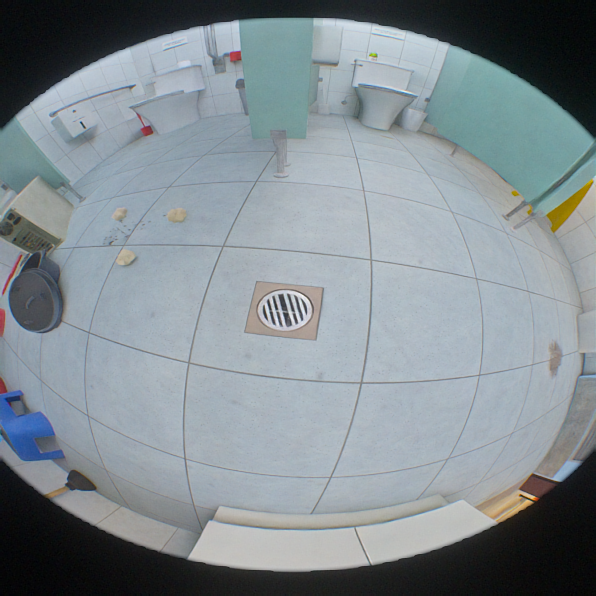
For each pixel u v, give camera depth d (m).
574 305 0.358
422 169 0.569
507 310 0.353
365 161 0.555
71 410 0.233
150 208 0.457
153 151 0.670
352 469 0.230
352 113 0.939
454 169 0.619
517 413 0.235
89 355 0.304
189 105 0.693
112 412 0.257
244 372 0.314
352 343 0.333
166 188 0.492
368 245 0.405
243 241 0.405
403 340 0.334
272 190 0.468
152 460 0.214
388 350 0.328
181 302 0.356
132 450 0.218
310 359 0.323
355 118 0.923
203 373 0.309
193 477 0.205
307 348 0.330
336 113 0.970
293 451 0.254
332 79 0.522
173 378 0.303
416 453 0.235
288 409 0.289
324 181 0.488
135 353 0.315
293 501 0.183
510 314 0.349
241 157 0.554
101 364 0.299
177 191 0.481
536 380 0.267
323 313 0.352
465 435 0.239
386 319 0.348
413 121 0.766
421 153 0.656
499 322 0.342
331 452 0.252
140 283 0.369
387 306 0.357
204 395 0.294
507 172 0.333
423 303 0.360
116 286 0.367
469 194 0.529
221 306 0.354
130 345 0.321
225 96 0.741
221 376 0.309
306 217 0.431
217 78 0.466
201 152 0.596
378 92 0.416
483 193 0.554
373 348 0.329
